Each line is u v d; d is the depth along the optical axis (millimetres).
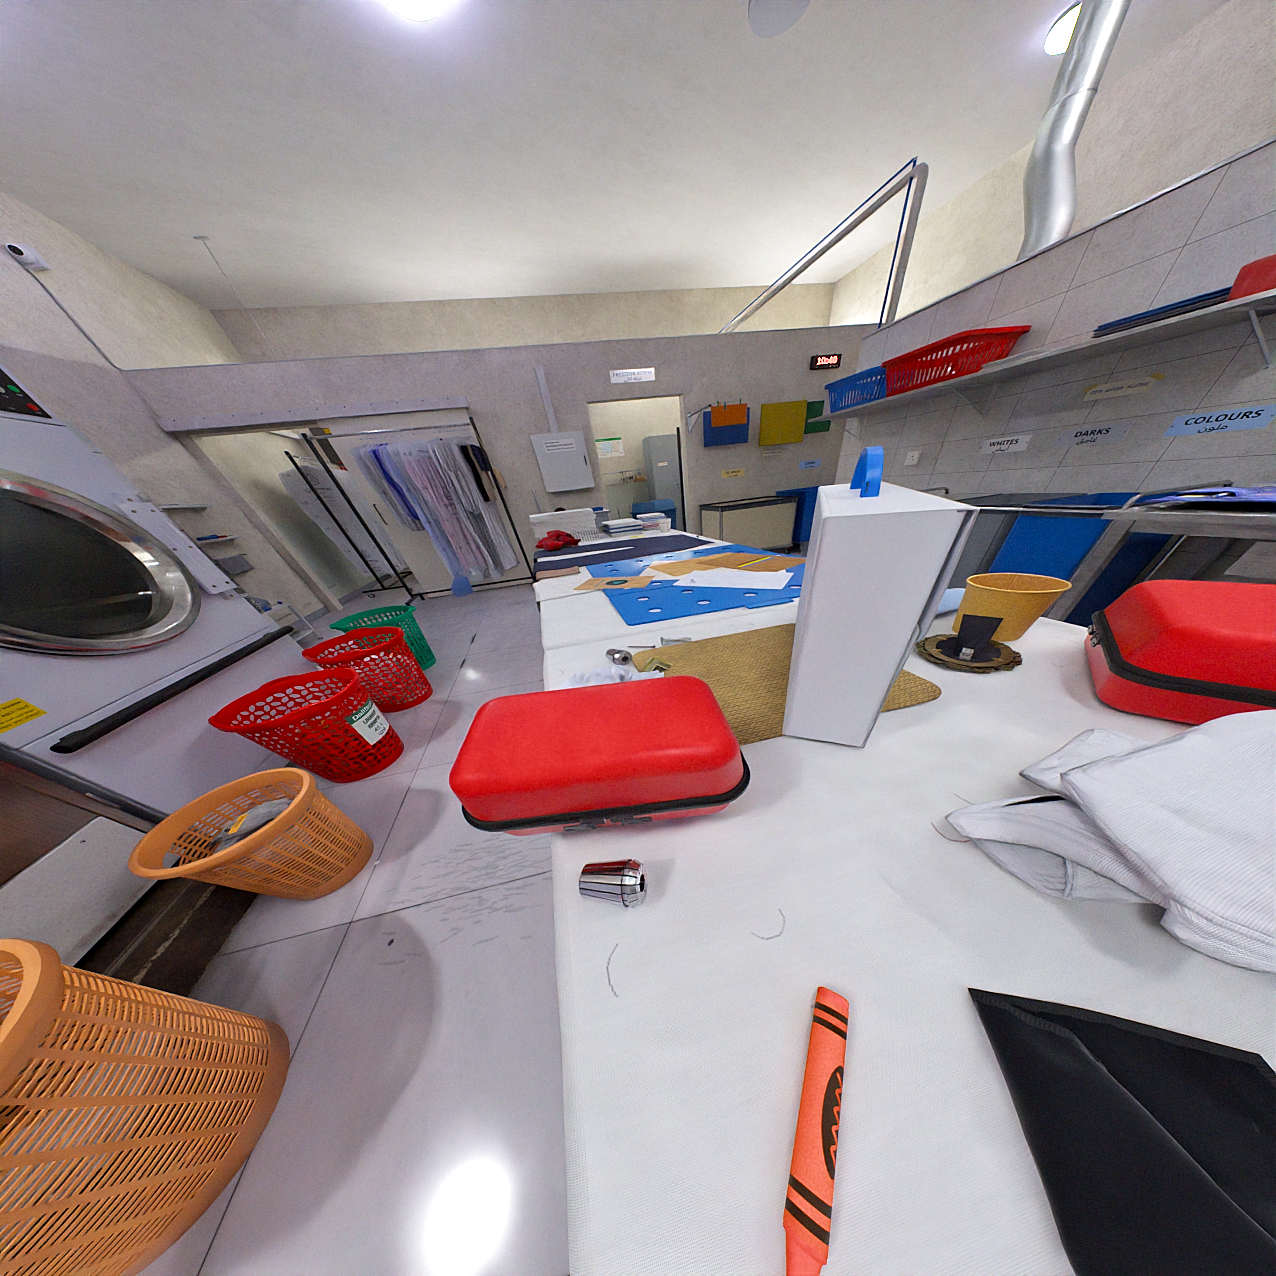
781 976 192
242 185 2381
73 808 808
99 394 2403
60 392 2194
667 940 212
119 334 2668
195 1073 531
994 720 351
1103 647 355
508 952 800
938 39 2010
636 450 5316
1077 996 173
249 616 1528
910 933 202
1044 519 1346
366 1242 499
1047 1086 139
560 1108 589
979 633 453
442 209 2761
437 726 1660
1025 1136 136
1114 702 334
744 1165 141
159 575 1234
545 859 995
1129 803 177
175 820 840
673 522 5330
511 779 218
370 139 2186
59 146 2026
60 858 767
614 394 3303
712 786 231
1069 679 397
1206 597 327
